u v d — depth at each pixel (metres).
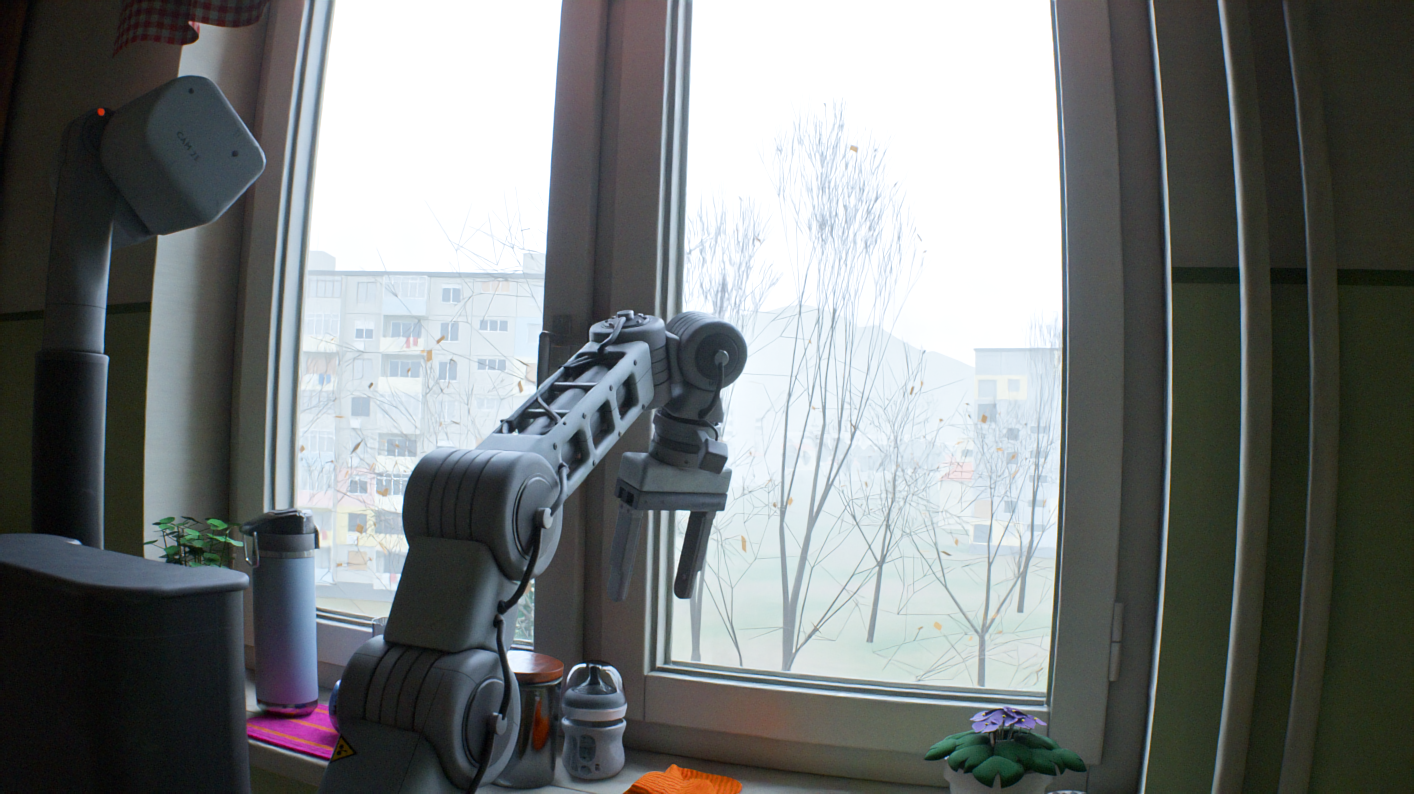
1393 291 0.790
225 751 0.444
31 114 1.532
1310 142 0.774
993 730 0.930
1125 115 1.047
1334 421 0.760
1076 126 1.044
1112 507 1.013
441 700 0.701
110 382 1.386
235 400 1.499
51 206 1.481
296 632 1.228
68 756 0.405
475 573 0.763
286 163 1.464
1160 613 0.900
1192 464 0.856
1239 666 0.777
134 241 0.690
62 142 0.629
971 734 0.900
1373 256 0.798
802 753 1.145
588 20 1.273
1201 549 0.849
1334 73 0.815
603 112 1.284
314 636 1.258
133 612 0.405
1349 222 0.808
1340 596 0.796
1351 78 0.808
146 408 1.351
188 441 1.425
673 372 1.078
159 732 0.409
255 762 1.115
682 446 1.091
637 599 1.205
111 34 1.452
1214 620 0.839
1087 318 1.033
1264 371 0.785
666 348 1.073
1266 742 0.811
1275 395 0.830
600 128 1.277
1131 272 1.039
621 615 1.212
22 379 1.486
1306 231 0.781
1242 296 0.801
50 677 0.410
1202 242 0.861
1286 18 0.789
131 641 0.403
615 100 1.279
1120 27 1.051
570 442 0.915
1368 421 0.795
